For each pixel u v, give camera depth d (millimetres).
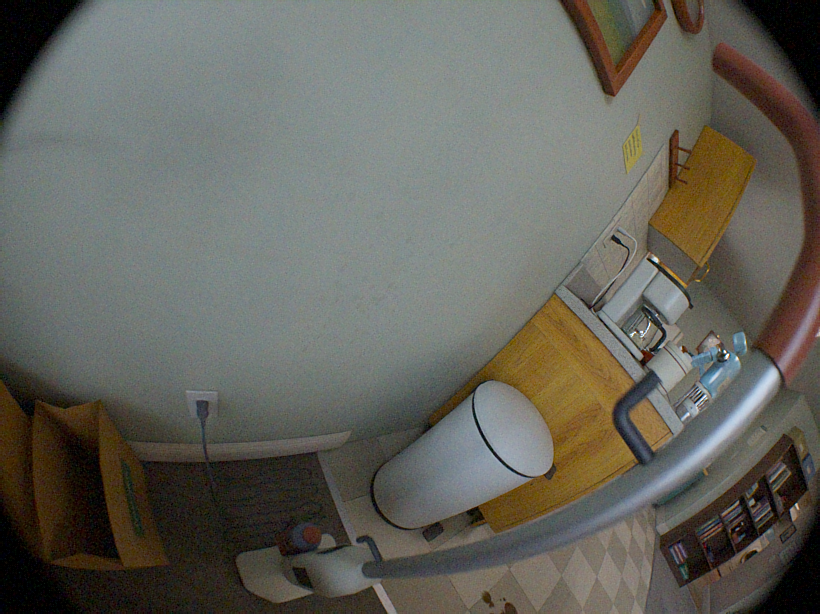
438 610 532
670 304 576
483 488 546
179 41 87
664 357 528
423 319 568
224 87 149
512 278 616
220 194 224
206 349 352
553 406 754
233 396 460
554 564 845
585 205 538
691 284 2083
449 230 419
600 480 584
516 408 615
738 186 448
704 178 583
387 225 361
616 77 261
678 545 1041
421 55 204
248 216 259
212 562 364
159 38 71
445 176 341
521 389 849
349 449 927
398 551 683
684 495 1491
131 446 381
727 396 58
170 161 167
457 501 594
